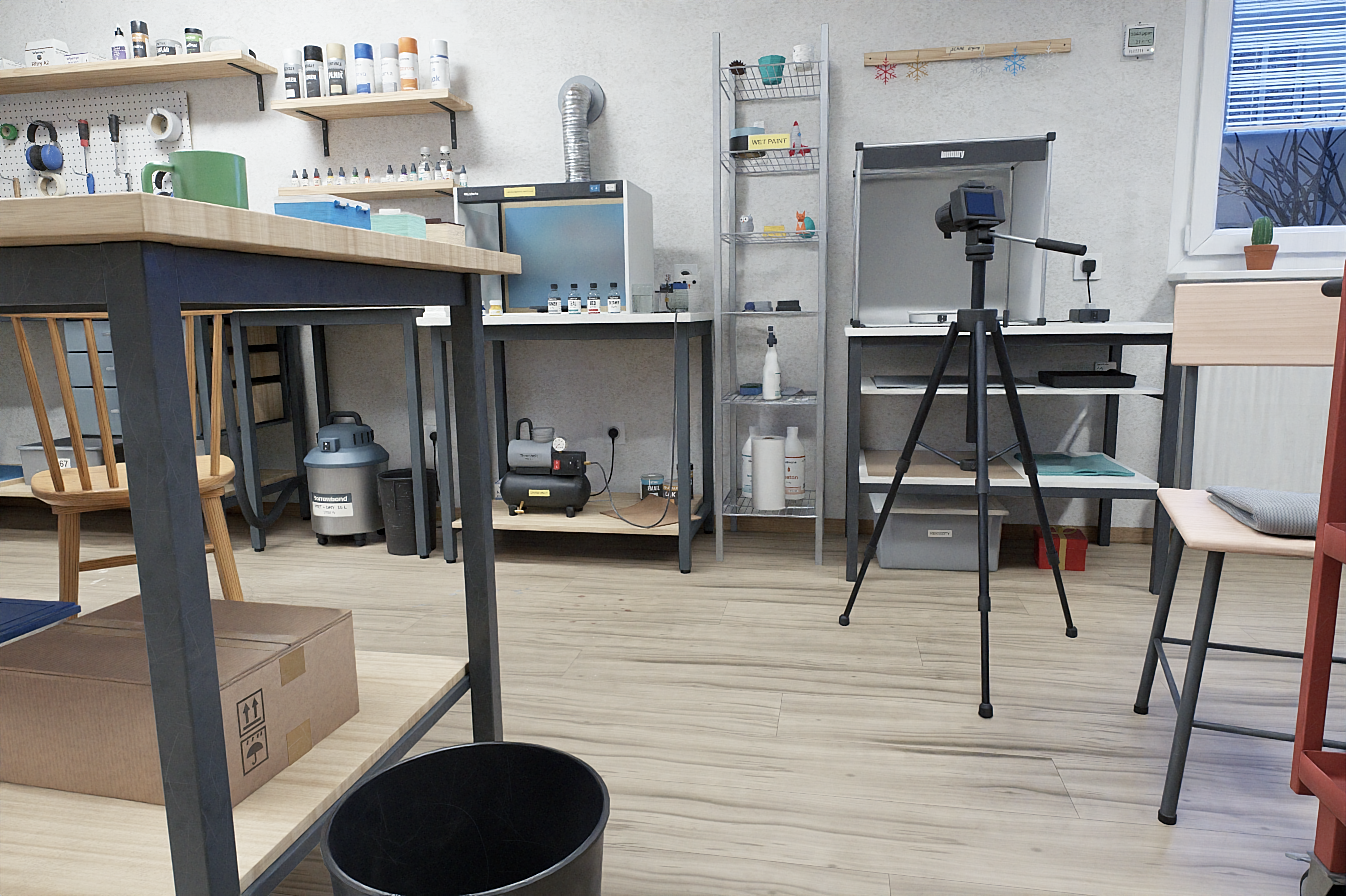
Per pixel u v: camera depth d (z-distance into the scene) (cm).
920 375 291.1
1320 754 111.2
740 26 294.9
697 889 122.4
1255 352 155.8
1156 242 280.6
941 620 225.9
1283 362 154.2
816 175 297.7
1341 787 109.2
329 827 83.5
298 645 116.1
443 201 325.0
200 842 79.7
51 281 74.5
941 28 283.0
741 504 292.5
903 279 291.3
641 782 150.5
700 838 134.2
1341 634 212.0
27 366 172.9
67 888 90.7
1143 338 233.8
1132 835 133.2
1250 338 156.0
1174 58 271.5
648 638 216.8
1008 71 281.1
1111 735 164.2
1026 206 260.7
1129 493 240.7
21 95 352.5
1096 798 143.3
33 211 66.9
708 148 303.3
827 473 313.1
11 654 112.6
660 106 304.2
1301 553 124.1
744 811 141.3
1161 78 273.1
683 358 259.0
